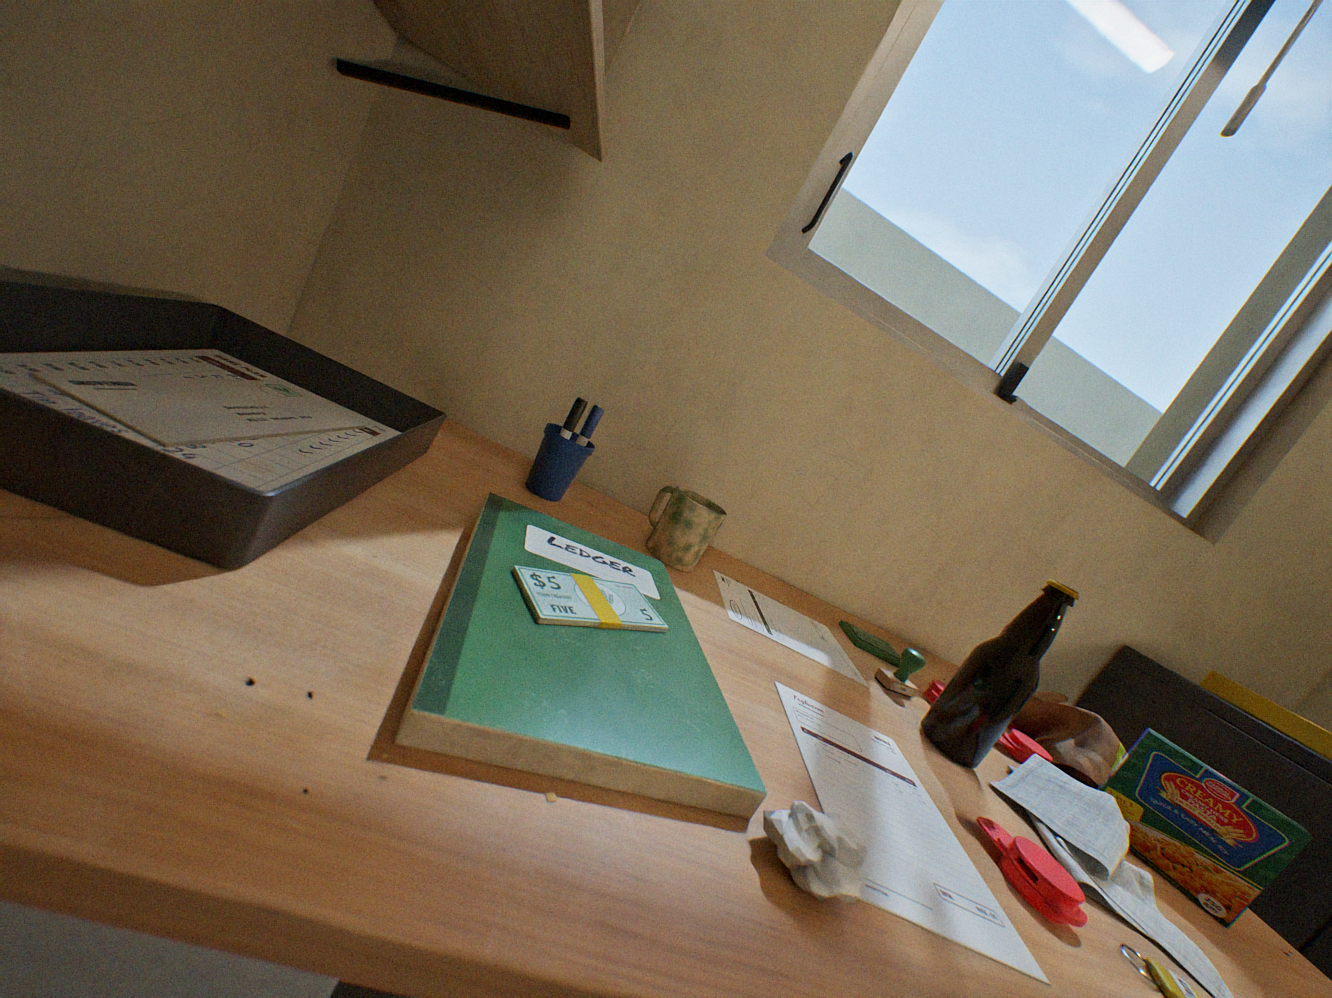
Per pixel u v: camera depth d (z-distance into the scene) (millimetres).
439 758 236
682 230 730
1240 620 1023
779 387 803
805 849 269
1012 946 316
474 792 229
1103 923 396
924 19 755
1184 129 834
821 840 273
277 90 512
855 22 686
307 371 542
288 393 490
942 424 848
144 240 457
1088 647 1001
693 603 575
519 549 428
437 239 701
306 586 294
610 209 714
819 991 226
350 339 722
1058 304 888
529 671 291
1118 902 429
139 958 184
